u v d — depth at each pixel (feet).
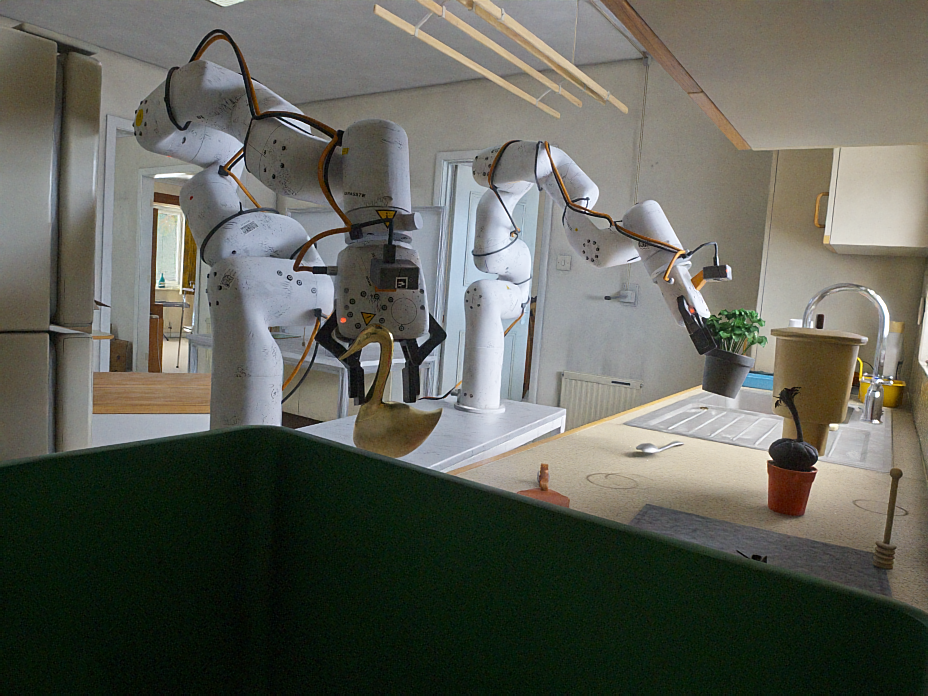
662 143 11.454
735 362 3.593
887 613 0.539
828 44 1.835
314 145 2.378
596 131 12.133
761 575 0.599
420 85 14.264
